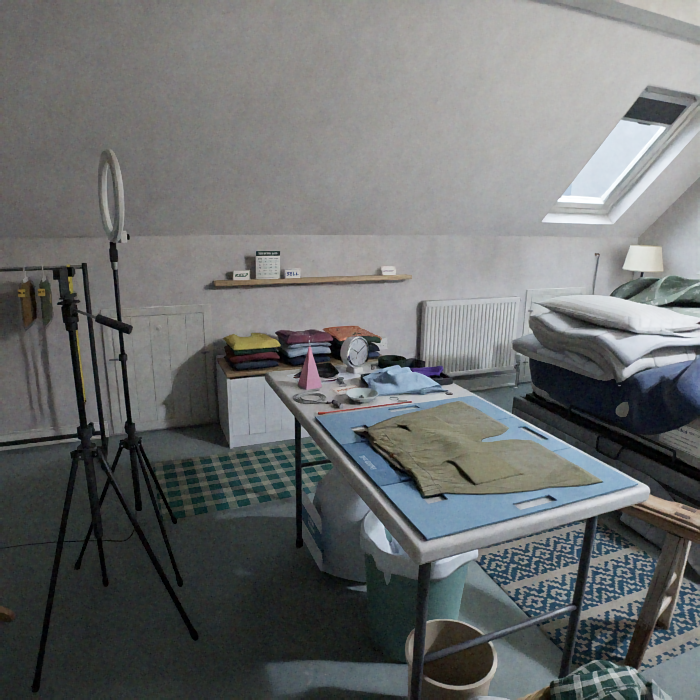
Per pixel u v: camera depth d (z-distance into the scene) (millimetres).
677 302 3112
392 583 1502
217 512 2395
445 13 2298
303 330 3510
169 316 3148
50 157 2401
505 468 1233
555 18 2449
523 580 1959
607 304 2546
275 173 2858
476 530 1009
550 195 3650
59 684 1463
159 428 3300
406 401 1701
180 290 3148
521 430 1475
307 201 3106
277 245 3306
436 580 1454
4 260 2755
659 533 2179
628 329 2333
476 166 3213
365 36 2303
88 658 1562
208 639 1660
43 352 2939
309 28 2206
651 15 2409
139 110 2326
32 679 1473
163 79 2231
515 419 1555
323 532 1905
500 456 1302
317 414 1593
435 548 964
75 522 2278
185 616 1628
